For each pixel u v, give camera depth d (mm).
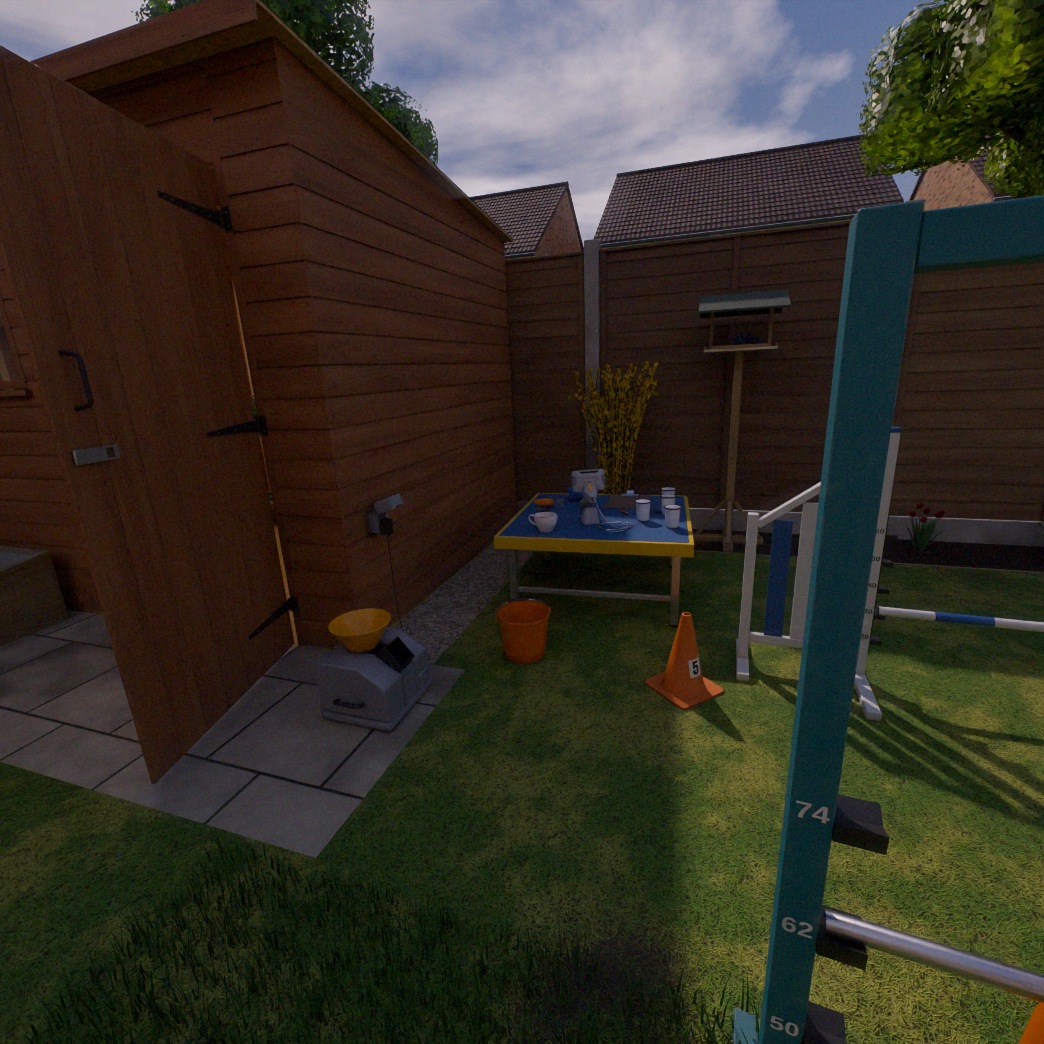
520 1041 923
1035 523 3189
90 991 1042
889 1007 984
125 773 1667
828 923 447
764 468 3599
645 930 1137
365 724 1808
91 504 1403
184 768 1677
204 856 1362
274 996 1046
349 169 2094
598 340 3677
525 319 3835
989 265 307
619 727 1777
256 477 2141
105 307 1457
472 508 3368
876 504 343
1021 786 1466
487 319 3450
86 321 1399
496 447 3704
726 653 2196
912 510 3386
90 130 1422
